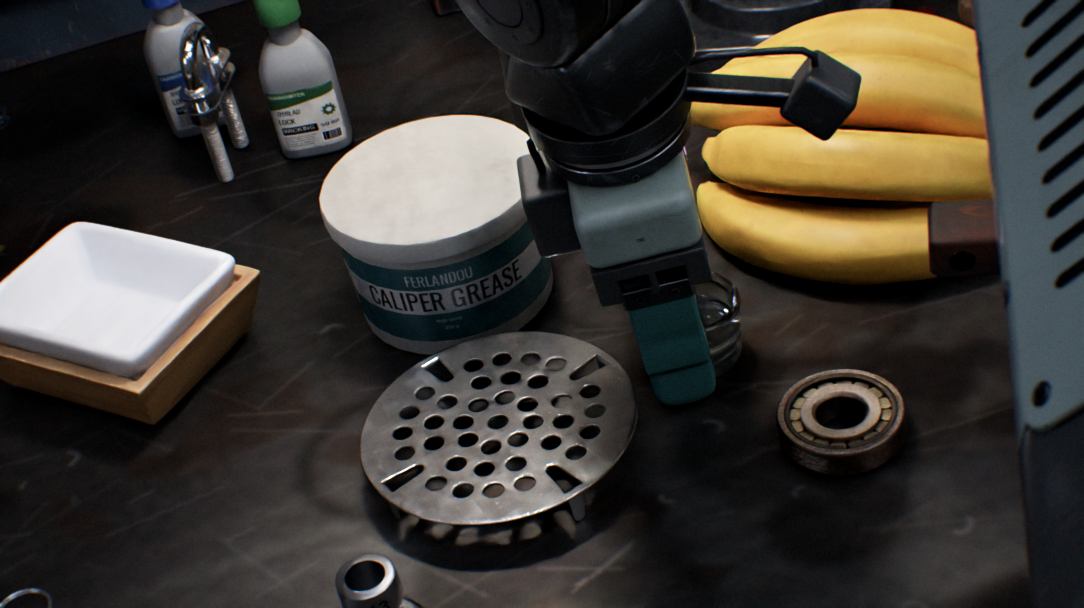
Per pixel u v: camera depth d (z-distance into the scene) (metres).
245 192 1.042
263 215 1.020
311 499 0.828
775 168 0.869
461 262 0.853
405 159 0.898
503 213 0.848
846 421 0.807
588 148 0.721
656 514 0.782
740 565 0.751
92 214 1.052
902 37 0.888
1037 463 0.280
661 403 0.838
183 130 1.095
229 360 0.920
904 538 0.747
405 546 0.794
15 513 0.856
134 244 0.934
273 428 0.872
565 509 0.794
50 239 1.039
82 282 0.952
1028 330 0.291
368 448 0.818
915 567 0.733
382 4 1.194
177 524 0.830
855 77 0.734
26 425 0.907
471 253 0.853
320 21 1.190
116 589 0.804
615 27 0.702
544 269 0.900
